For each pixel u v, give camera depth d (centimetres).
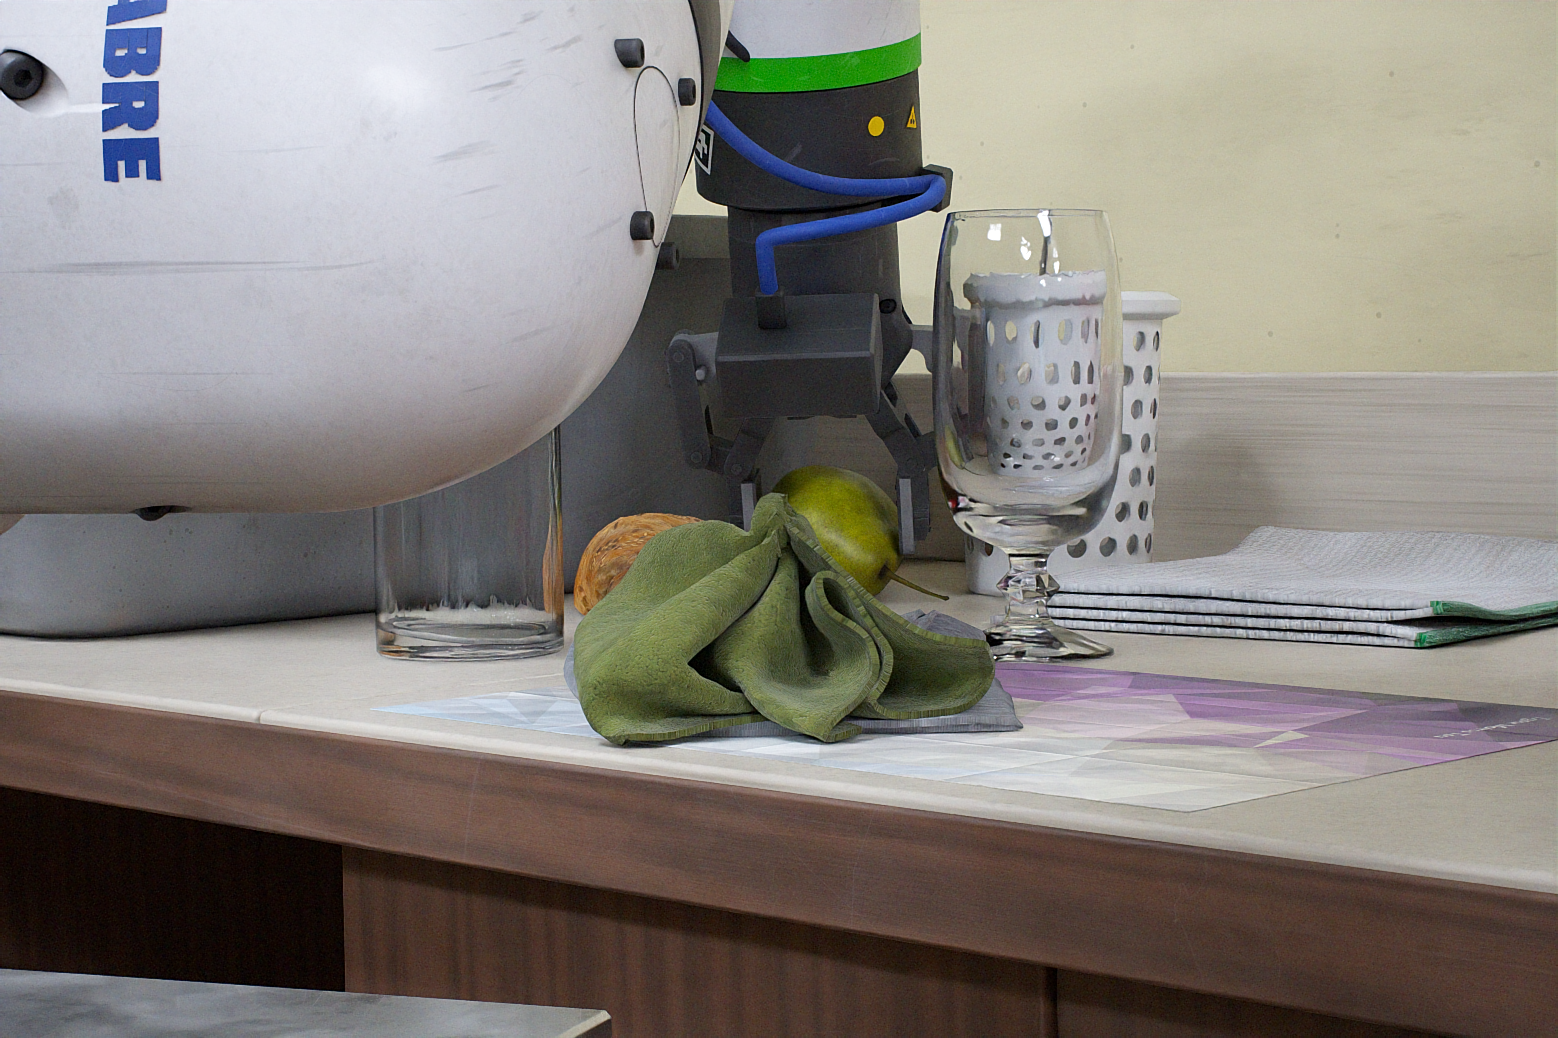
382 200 47.8
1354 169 145.5
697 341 135.5
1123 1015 79.2
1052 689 102.1
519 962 96.1
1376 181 144.7
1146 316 136.8
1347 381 142.9
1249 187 149.8
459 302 48.7
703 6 56.1
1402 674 105.4
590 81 50.1
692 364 135.1
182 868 170.5
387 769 94.8
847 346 124.3
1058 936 76.2
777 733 91.1
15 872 162.8
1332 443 143.6
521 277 49.1
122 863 167.6
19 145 48.4
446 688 105.4
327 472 51.0
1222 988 72.8
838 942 86.3
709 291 144.8
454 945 98.3
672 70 53.8
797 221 129.9
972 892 78.1
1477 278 141.1
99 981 73.2
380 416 49.7
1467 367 141.7
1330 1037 74.7
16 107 48.4
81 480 52.0
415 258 48.2
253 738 99.7
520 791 90.4
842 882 81.4
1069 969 76.1
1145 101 153.9
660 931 91.4
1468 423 138.4
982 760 85.4
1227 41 150.2
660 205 52.9
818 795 82.2
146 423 50.3
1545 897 66.6
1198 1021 77.5
